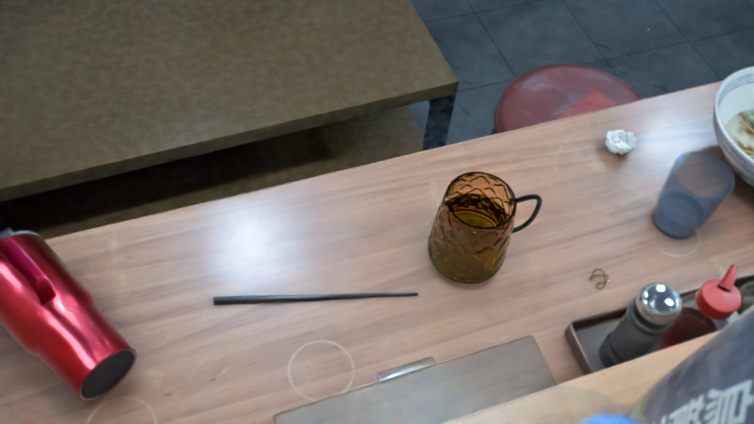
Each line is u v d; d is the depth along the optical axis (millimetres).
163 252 915
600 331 889
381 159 1874
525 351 781
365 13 1756
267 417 807
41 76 1573
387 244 944
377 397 742
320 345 859
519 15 2474
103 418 795
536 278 931
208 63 1628
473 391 752
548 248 957
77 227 1700
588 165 1041
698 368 447
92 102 1542
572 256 953
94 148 1475
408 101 1640
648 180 1033
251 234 938
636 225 988
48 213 1716
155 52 1636
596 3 2537
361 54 1677
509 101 1490
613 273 943
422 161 1024
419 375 758
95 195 1753
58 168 1441
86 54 1618
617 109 1106
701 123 1102
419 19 1757
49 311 773
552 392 599
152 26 1681
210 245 925
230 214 953
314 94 1598
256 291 893
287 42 1682
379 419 729
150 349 842
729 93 1047
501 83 2289
